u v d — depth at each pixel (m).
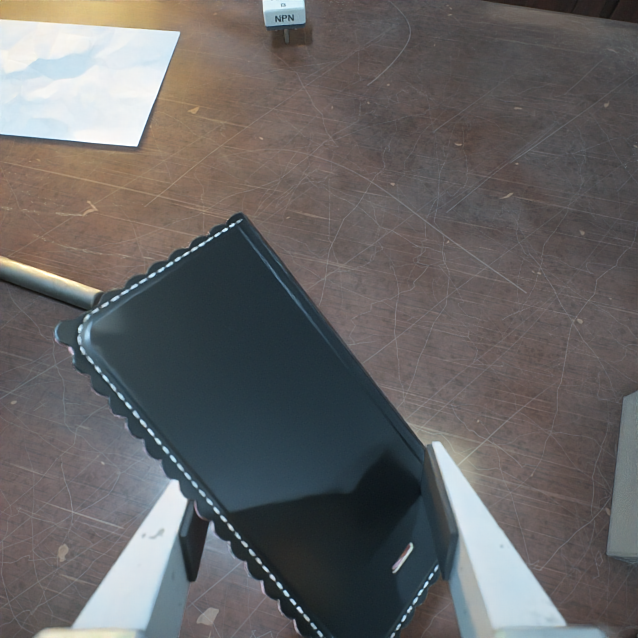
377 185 0.392
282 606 0.128
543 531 0.285
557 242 0.365
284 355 0.145
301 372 0.147
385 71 0.444
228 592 0.277
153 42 0.468
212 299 0.140
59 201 0.393
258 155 0.408
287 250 0.369
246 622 0.270
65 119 0.429
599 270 0.355
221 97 0.436
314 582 0.133
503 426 0.311
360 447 0.149
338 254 0.366
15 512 0.297
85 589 0.279
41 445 0.314
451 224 0.374
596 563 0.278
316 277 0.359
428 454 0.143
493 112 0.420
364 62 0.450
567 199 0.381
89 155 0.413
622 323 0.337
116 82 0.447
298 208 0.384
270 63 0.452
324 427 0.146
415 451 0.159
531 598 0.101
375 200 0.386
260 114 0.427
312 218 0.380
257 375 0.140
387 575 0.143
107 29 0.477
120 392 0.123
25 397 0.327
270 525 0.131
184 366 0.131
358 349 0.335
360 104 0.428
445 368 0.327
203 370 0.133
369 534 0.144
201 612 0.273
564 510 0.290
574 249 0.362
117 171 0.405
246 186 0.395
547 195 0.383
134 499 0.299
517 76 0.437
